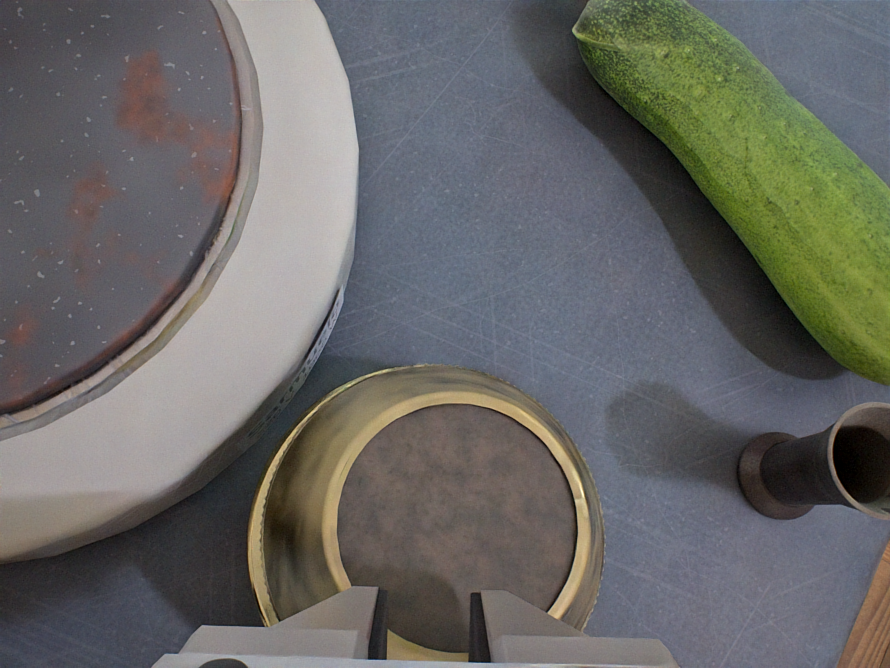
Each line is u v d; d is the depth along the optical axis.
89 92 0.200
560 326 0.277
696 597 0.261
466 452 0.178
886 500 0.225
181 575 0.246
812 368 0.283
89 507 0.193
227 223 0.201
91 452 0.190
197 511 0.251
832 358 0.285
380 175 0.283
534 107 0.296
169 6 0.208
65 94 0.199
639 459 0.269
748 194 0.264
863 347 0.252
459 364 0.271
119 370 0.191
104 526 0.200
